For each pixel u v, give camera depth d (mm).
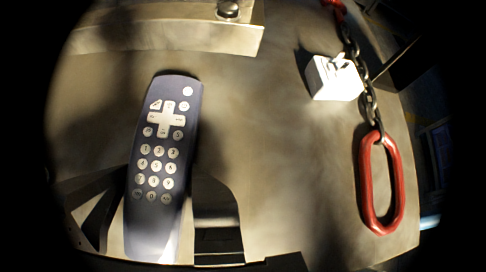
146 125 135
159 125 136
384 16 1642
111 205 104
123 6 120
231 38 141
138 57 178
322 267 141
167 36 135
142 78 171
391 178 183
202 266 58
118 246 119
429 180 968
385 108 216
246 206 150
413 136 1055
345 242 151
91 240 83
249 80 189
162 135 134
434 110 1246
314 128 184
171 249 112
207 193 87
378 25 1488
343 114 197
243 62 196
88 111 149
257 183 157
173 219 118
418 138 1063
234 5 123
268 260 64
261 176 160
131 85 166
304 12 253
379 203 170
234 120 172
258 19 133
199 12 126
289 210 154
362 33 269
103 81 162
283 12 242
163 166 128
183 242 132
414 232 166
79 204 71
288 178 163
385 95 225
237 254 65
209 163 156
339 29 256
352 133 191
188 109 145
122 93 162
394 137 204
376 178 179
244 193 153
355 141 189
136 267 52
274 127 177
